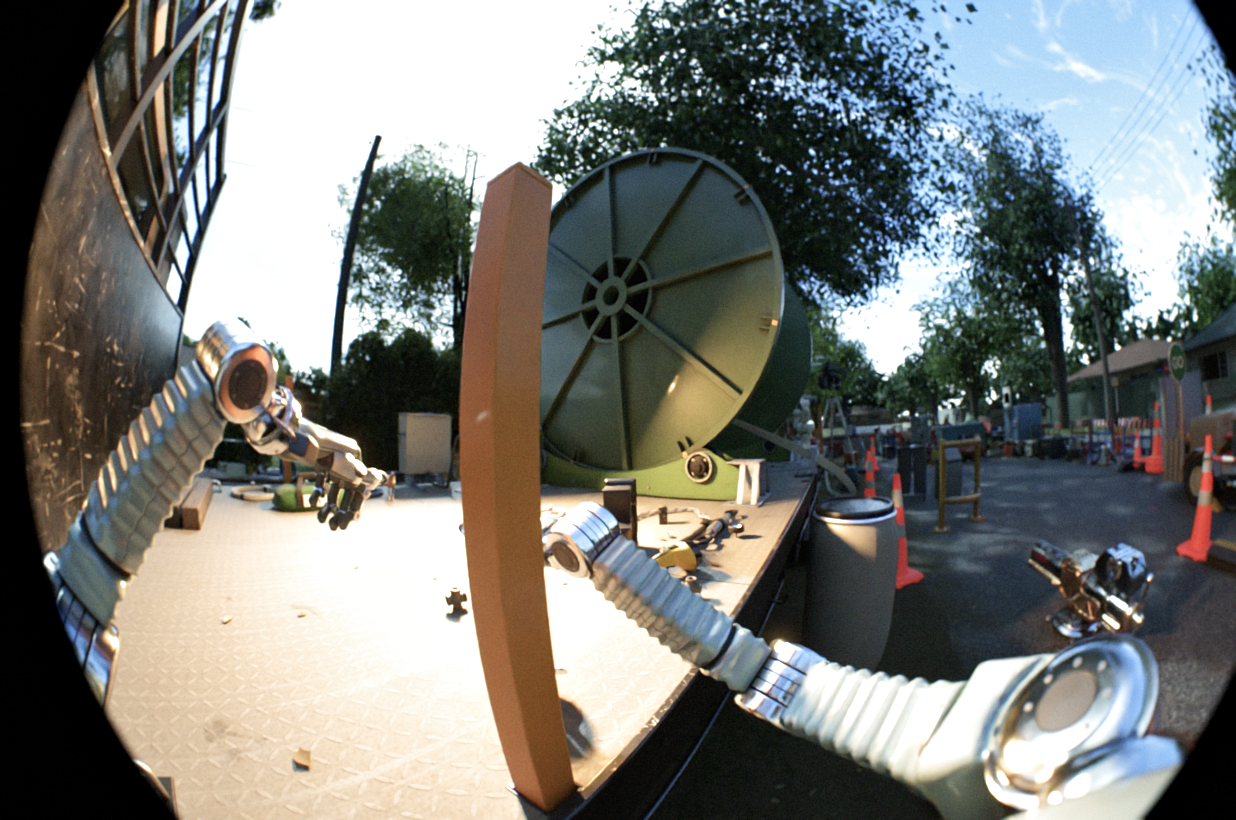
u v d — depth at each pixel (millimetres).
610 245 2562
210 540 435
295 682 227
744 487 1857
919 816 415
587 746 307
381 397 5755
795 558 2418
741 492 1796
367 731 220
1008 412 7199
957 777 67
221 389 131
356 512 333
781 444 2766
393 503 1502
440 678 387
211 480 741
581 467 2401
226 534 522
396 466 5452
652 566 371
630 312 2405
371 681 318
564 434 2636
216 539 461
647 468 2201
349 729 207
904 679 169
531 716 222
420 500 1667
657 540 1261
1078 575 900
